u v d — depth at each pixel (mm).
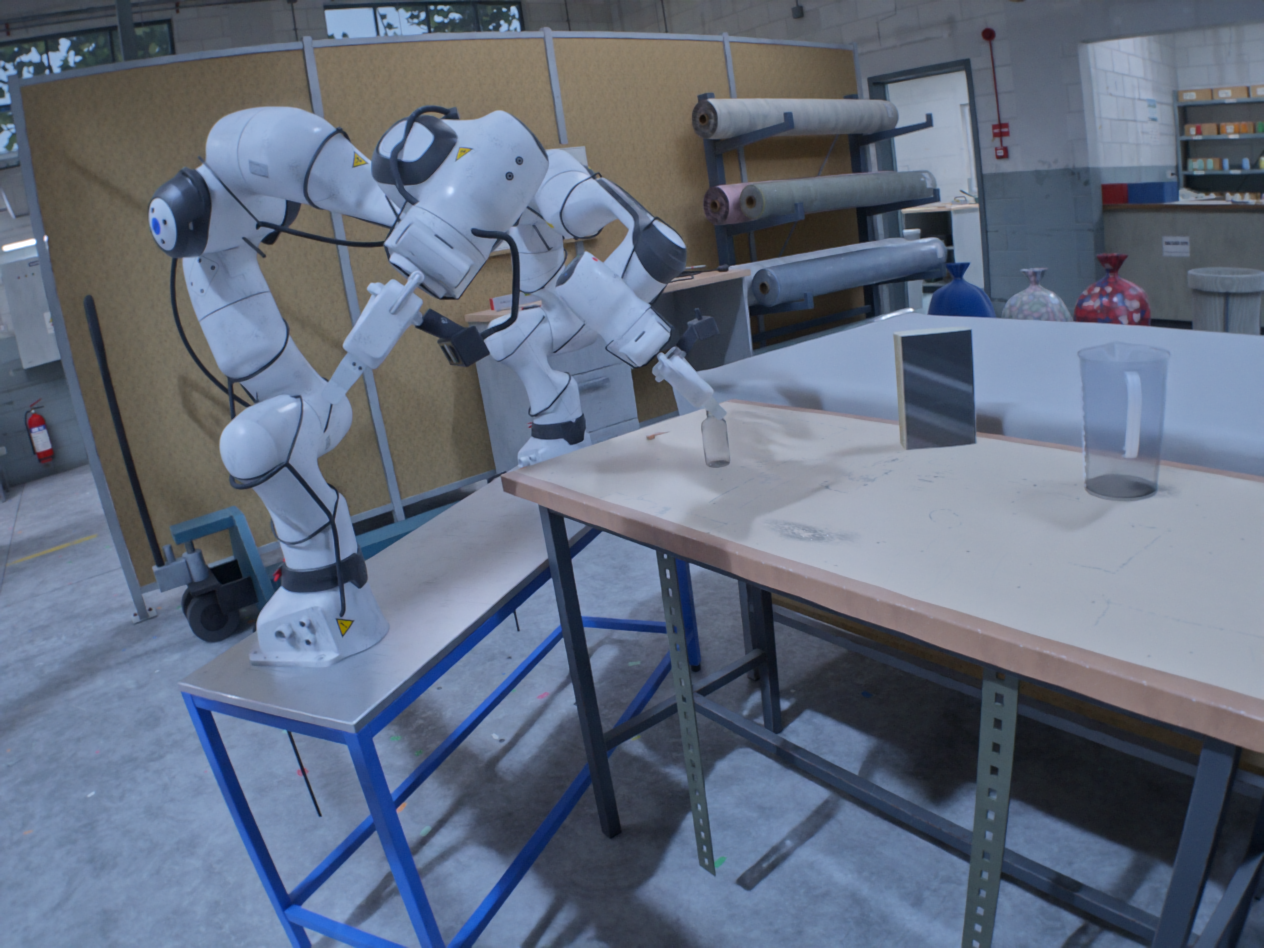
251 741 2093
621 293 1213
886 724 1815
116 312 2779
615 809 1590
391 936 1395
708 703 1622
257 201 1022
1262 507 839
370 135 3241
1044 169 5546
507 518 1697
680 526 1076
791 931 1300
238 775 1943
